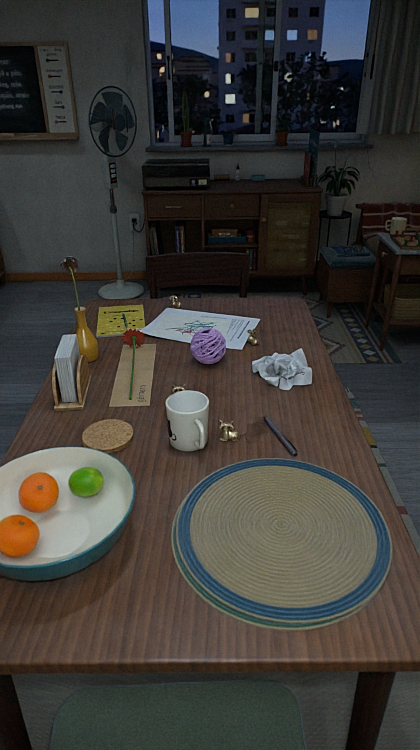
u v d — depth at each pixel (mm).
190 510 835
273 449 982
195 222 3793
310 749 1205
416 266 2701
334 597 693
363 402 2483
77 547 772
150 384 1195
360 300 3259
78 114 3463
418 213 3576
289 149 3542
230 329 1451
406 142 3547
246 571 731
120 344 1379
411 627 663
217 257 1920
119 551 775
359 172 3644
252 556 753
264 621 670
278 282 3947
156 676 1355
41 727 1253
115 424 1039
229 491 874
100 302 1641
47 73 3338
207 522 814
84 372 1149
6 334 3199
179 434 956
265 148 3538
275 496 861
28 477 820
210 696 865
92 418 1080
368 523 808
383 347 2929
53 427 1054
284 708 847
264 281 3970
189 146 3548
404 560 754
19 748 828
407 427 2303
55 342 3093
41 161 3609
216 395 1152
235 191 3296
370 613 681
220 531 797
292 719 833
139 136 3529
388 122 3416
